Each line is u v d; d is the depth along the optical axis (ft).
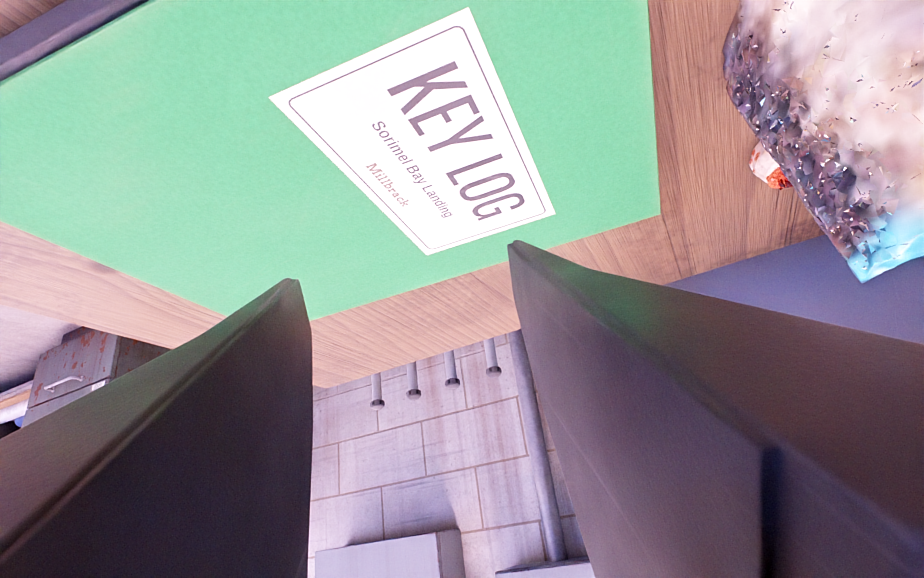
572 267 0.238
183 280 0.836
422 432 6.350
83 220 0.669
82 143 0.556
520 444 5.736
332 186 0.678
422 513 5.967
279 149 0.605
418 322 1.291
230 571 0.179
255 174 0.637
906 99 0.418
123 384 0.177
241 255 0.794
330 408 7.140
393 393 6.754
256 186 0.657
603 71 0.570
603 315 0.179
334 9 0.461
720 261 1.222
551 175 0.724
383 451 6.505
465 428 6.108
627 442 0.170
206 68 0.496
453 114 0.593
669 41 0.624
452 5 0.474
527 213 0.801
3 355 7.646
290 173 0.644
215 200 0.670
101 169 0.594
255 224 0.728
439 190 0.717
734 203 0.990
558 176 0.729
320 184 0.671
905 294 1.293
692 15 0.595
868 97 0.440
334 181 0.670
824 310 1.360
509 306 1.282
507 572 4.784
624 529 0.189
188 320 1.103
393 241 0.820
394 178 0.680
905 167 0.427
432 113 0.587
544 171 0.714
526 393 5.618
